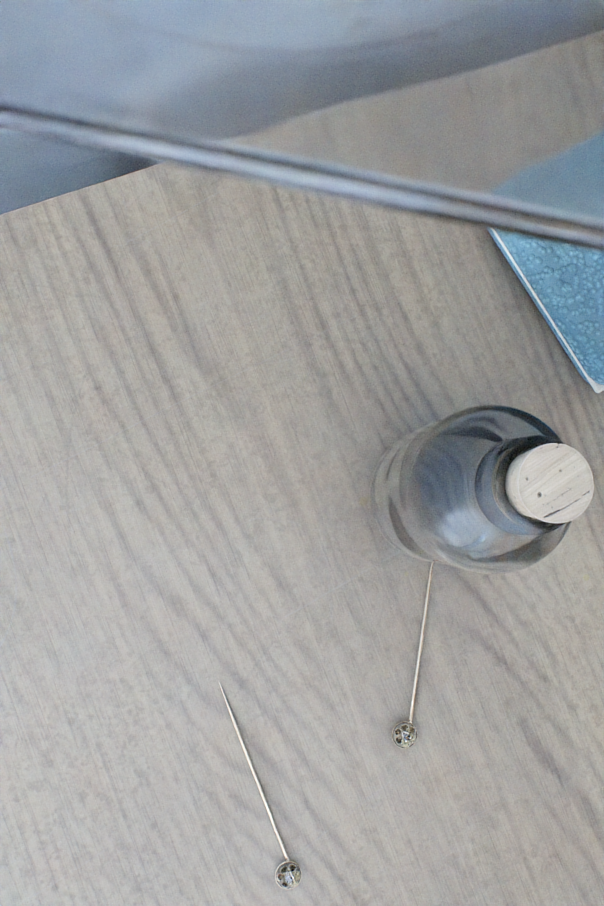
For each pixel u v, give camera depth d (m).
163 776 0.243
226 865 0.243
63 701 0.242
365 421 0.258
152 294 0.254
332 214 0.262
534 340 0.266
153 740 0.244
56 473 0.247
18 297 0.249
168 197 0.257
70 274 0.251
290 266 0.259
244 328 0.256
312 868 0.246
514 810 0.254
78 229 0.253
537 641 0.259
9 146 0.275
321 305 0.259
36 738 0.240
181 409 0.252
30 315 0.249
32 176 0.302
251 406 0.255
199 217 0.257
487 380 0.263
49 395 0.248
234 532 0.251
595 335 0.252
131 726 0.243
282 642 0.250
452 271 0.265
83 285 0.252
